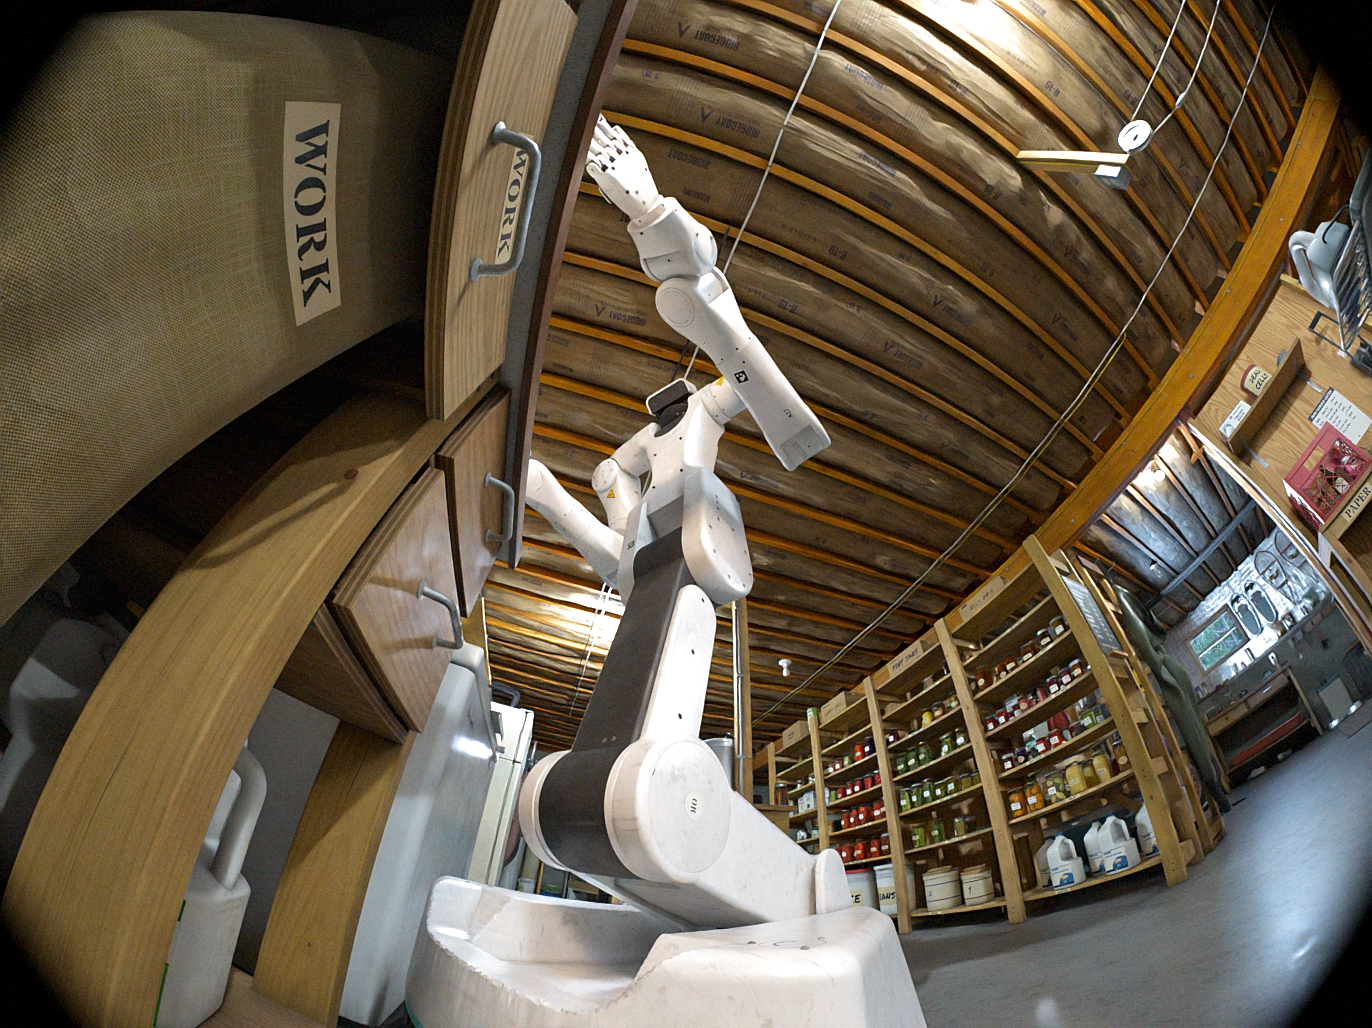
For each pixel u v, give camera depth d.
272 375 0.158
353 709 0.326
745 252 1.514
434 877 0.659
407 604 0.316
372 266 0.201
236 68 0.051
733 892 0.338
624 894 0.408
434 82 0.160
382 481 0.261
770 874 0.395
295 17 0.101
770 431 0.673
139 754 0.081
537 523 2.617
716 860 0.346
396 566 0.282
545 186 0.313
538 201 0.322
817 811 3.294
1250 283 0.801
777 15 0.833
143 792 0.073
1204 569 2.600
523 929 0.327
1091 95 0.718
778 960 0.164
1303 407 0.606
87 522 0.066
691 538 0.667
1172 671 1.355
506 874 4.216
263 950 0.163
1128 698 1.382
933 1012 0.531
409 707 0.354
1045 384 1.734
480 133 0.176
